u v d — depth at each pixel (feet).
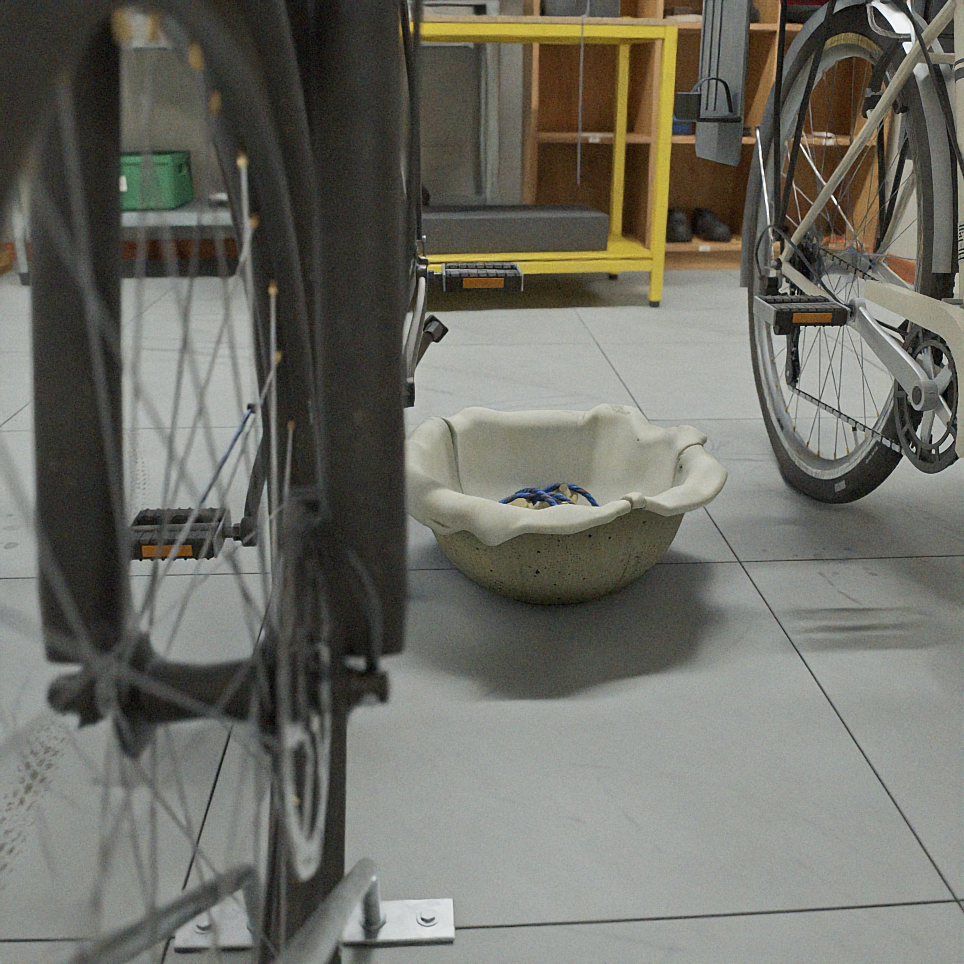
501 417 4.562
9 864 2.651
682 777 3.018
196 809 2.872
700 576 4.264
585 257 9.169
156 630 3.824
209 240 12.108
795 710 3.343
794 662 3.624
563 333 8.433
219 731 3.226
